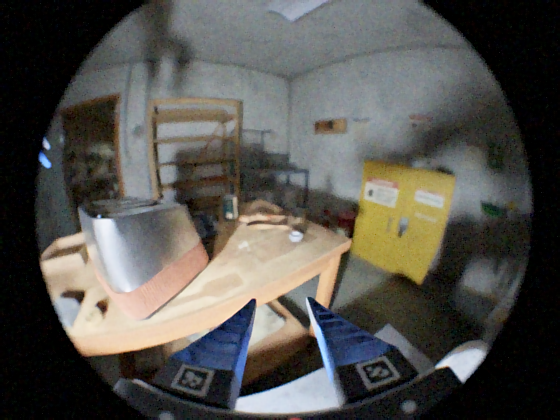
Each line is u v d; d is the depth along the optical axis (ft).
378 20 2.609
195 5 2.059
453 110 3.199
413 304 3.634
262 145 8.893
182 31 3.146
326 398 0.741
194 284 1.138
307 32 4.107
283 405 0.704
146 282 0.728
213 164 7.833
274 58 6.284
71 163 5.874
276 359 2.137
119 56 2.812
